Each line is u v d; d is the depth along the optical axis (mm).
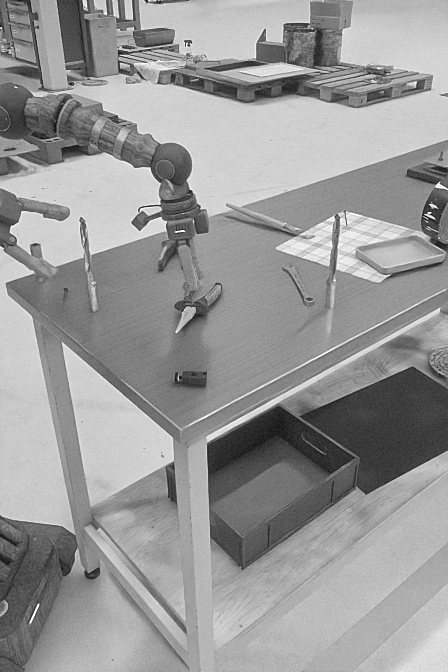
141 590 1508
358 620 1668
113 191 4358
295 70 6617
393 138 5316
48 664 1580
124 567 1563
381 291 1268
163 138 5409
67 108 1085
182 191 1115
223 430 2297
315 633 1639
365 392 2094
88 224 3886
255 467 1800
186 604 1253
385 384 2128
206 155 5000
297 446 1858
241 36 10122
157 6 13895
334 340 1123
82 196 4286
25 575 1559
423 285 1286
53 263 3447
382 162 1939
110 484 2084
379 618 1671
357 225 1537
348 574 1785
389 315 1191
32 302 1251
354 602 1712
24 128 1123
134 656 1594
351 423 1966
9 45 7758
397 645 1609
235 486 1740
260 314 1201
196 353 1095
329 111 6093
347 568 1802
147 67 7278
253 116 5976
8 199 1031
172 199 1108
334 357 1113
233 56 8638
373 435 1919
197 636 1270
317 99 6506
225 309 1218
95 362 1091
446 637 1625
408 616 1675
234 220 1579
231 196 4248
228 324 1172
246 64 7264
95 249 3587
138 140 1086
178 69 7222
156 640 1629
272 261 1386
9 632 1441
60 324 1180
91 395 2478
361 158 4884
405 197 1693
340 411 2015
